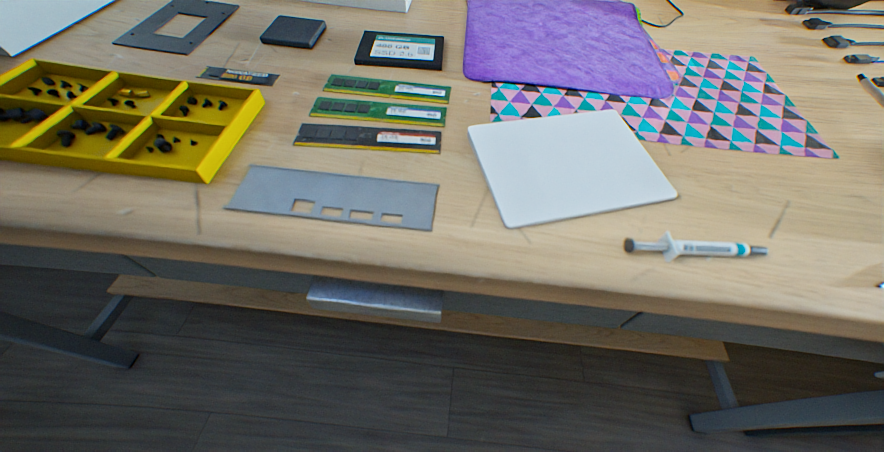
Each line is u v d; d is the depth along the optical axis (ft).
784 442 3.237
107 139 0.945
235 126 0.967
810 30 1.632
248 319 3.573
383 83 1.191
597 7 1.632
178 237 0.794
